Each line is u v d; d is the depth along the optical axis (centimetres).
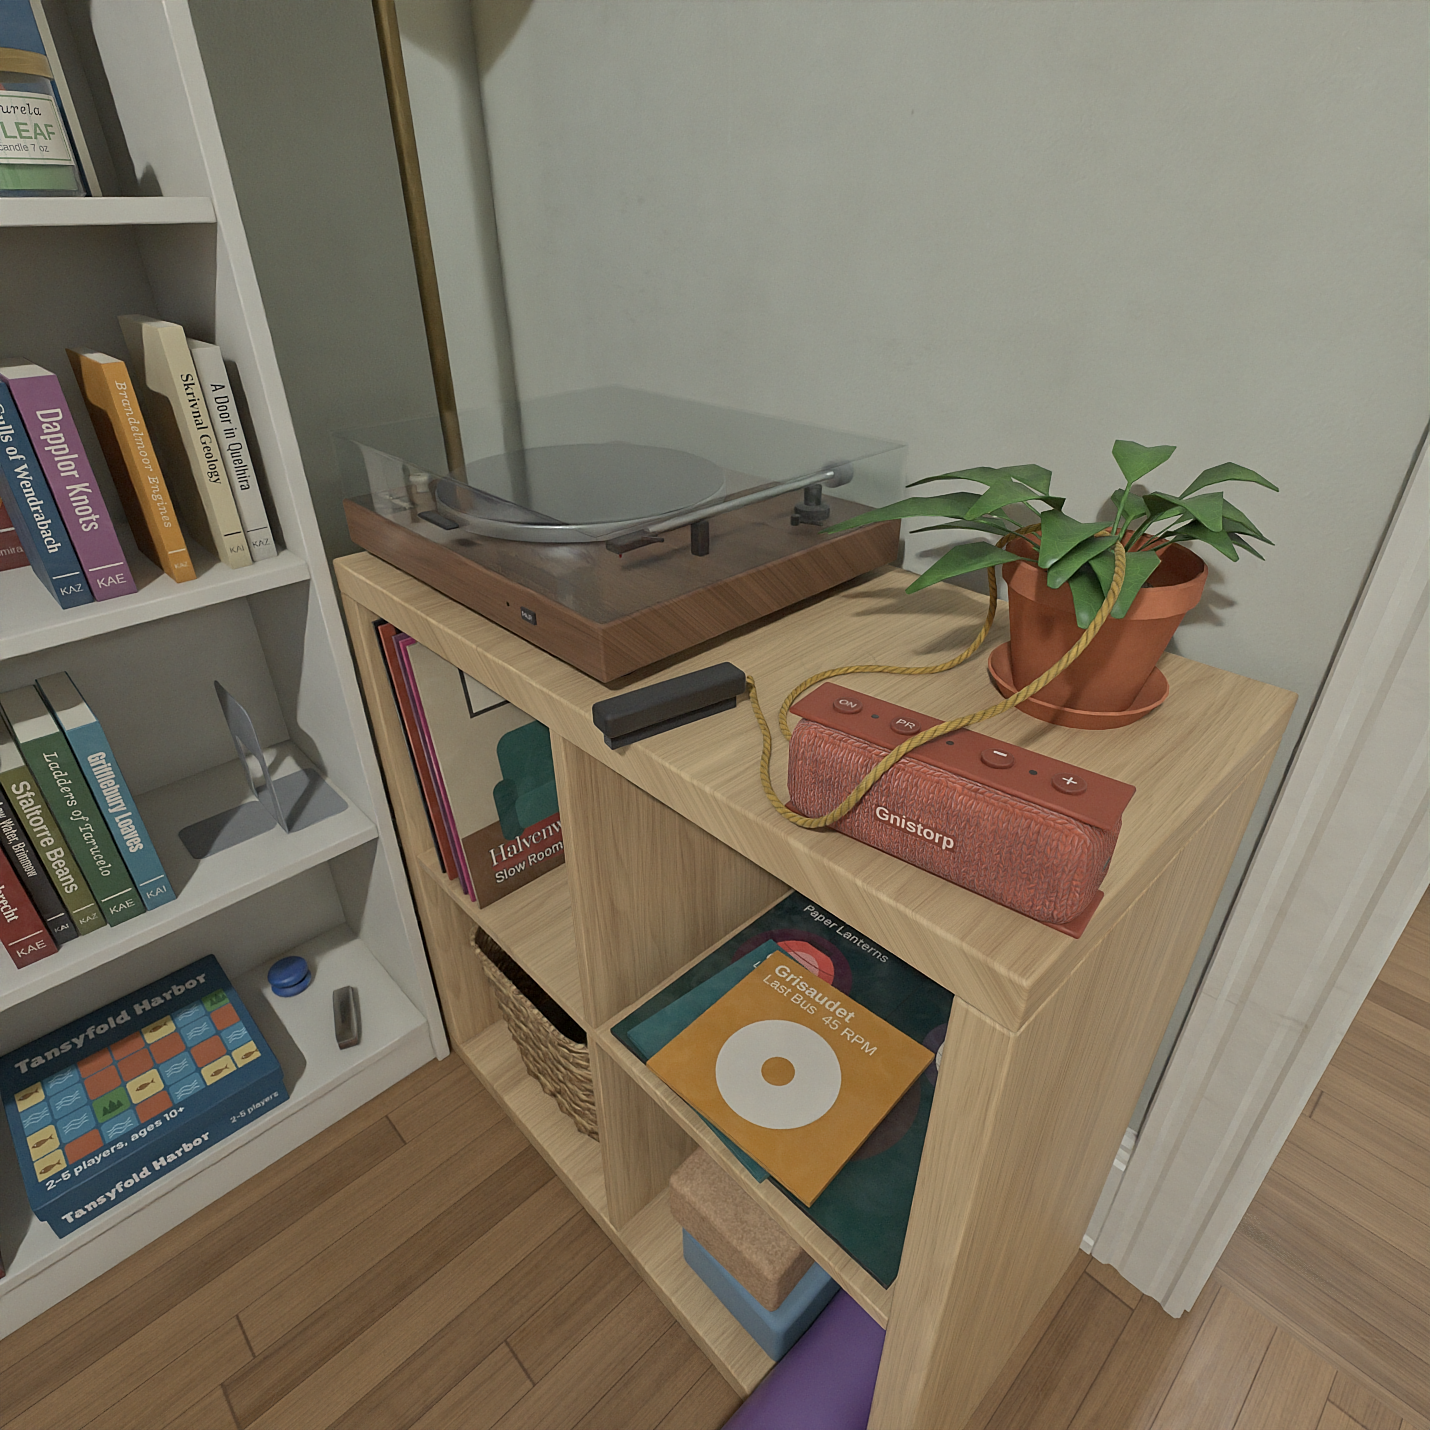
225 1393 89.5
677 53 84.5
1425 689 57.4
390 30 83.6
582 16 91.6
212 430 77.9
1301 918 68.9
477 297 117.4
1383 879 63.6
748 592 67.8
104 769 81.8
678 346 98.9
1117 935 48.6
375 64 99.2
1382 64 49.5
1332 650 62.0
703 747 56.4
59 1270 95.5
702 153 86.6
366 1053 115.2
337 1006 119.4
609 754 59.7
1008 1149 49.7
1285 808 66.4
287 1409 88.2
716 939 90.9
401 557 78.9
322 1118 113.9
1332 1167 109.3
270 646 108.2
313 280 103.0
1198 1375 90.1
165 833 101.0
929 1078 75.6
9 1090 103.4
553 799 99.1
